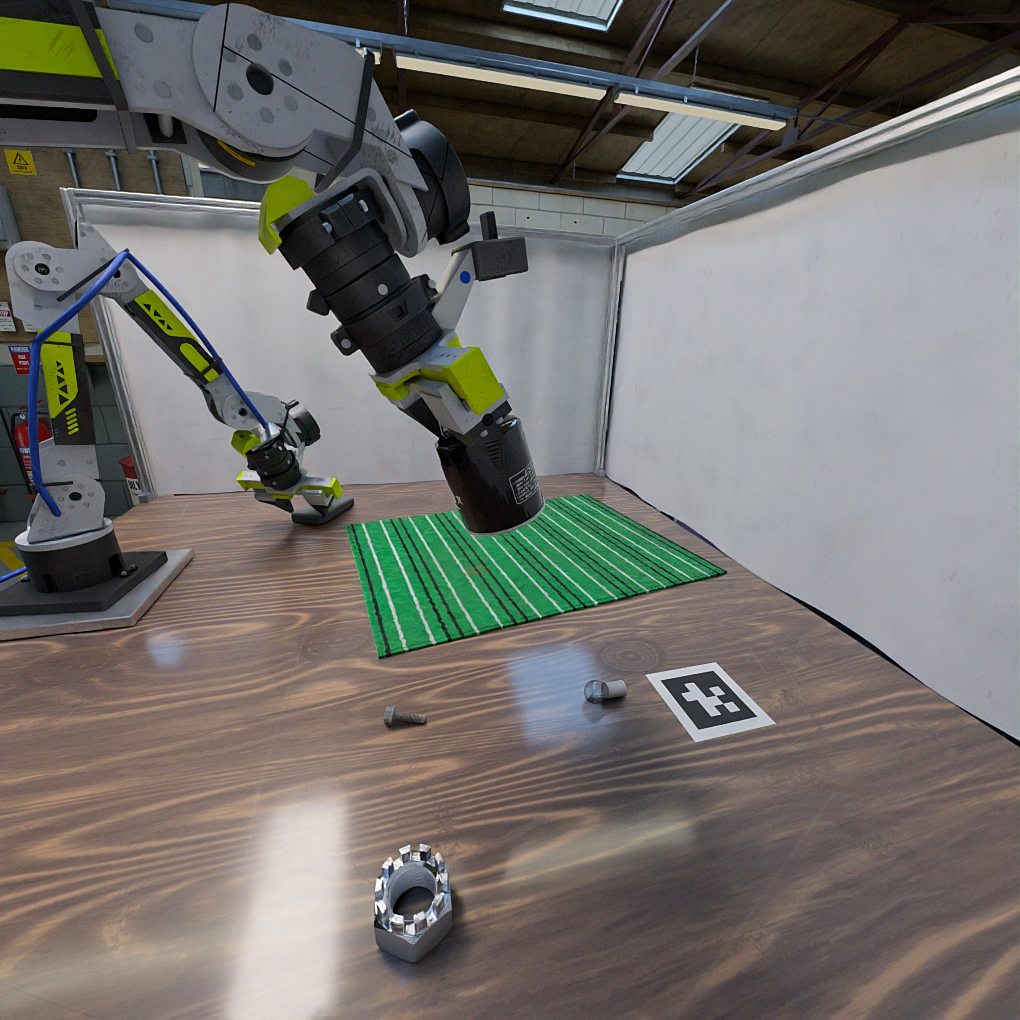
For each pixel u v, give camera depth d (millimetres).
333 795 355
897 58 4298
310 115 223
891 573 528
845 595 588
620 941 271
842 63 4366
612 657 521
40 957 254
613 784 370
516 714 438
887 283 504
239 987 246
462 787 364
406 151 253
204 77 198
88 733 401
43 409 2455
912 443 497
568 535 834
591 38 4064
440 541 795
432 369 277
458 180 278
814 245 585
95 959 255
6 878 291
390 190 267
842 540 584
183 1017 234
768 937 274
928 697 470
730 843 328
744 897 295
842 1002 246
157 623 556
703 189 6349
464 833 330
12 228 2124
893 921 283
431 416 386
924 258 468
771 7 3758
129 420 901
